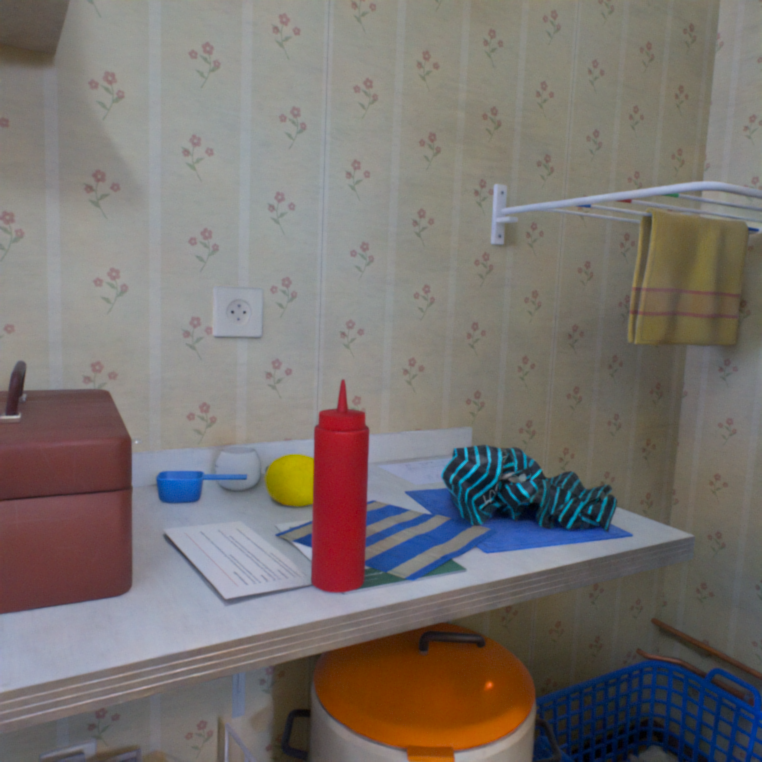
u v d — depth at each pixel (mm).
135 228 956
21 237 888
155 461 996
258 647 583
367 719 892
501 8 1218
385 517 887
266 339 1075
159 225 972
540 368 1377
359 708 910
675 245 1231
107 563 626
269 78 1024
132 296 966
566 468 1451
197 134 982
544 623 1478
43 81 878
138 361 981
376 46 1105
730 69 1490
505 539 830
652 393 1561
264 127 1030
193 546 753
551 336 1380
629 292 1479
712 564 1558
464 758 863
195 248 1001
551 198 1333
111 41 911
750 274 1462
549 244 1346
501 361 1323
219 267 1023
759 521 1459
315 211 1089
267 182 1043
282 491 900
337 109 1085
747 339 1472
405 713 900
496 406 1331
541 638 1480
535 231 1324
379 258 1158
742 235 1329
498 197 1253
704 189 904
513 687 973
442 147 1193
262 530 832
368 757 875
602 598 1565
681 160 1509
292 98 1046
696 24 1477
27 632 568
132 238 956
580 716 1476
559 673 1524
